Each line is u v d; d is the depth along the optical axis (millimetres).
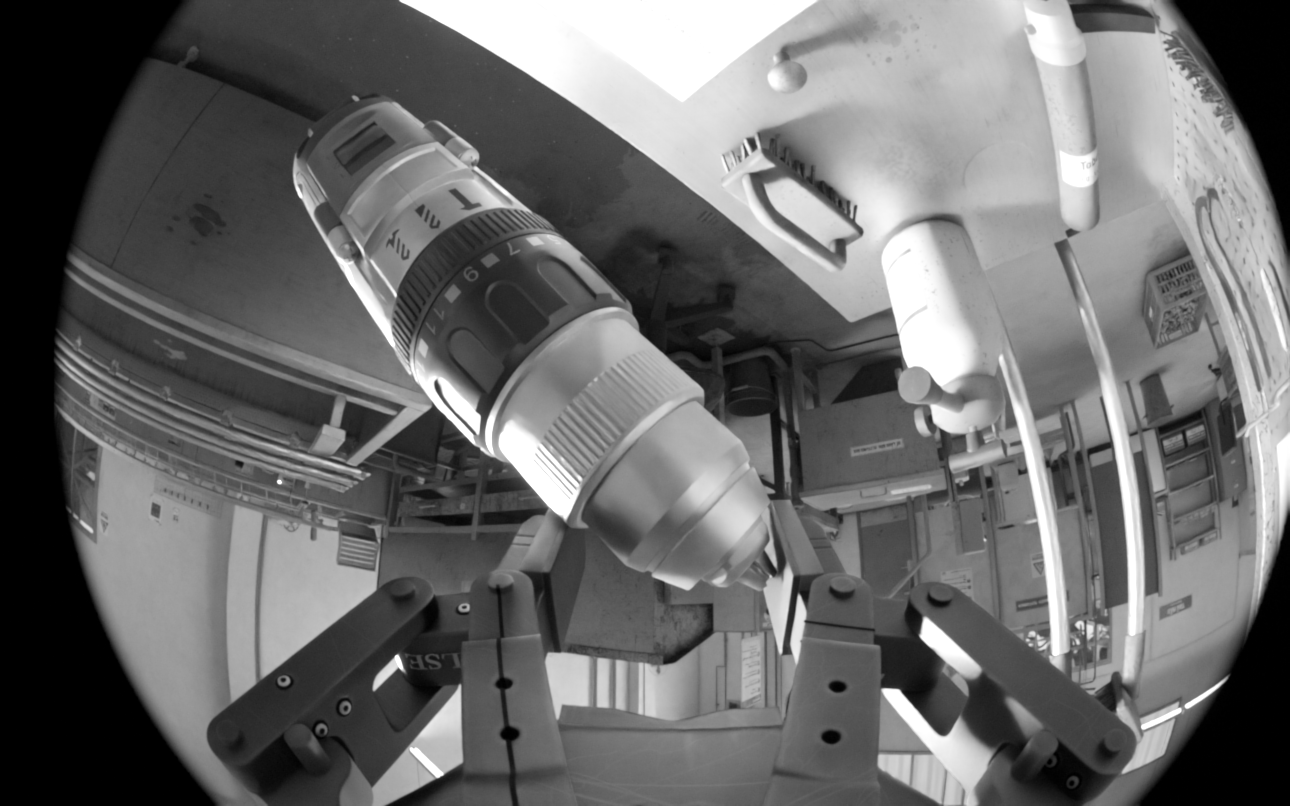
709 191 515
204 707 2710
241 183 894
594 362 102
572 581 113
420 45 1035
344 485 1654
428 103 1223
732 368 2785
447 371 103
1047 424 3951
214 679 3056
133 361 1201
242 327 867
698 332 2506
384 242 111
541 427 99
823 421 2412
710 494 96
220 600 3587
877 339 2534
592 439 96
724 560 99
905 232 543
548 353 102
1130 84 284
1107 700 342
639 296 2214
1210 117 187
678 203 1682
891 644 77
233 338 841
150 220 655
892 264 559
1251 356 234
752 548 100
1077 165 358
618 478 97
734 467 101
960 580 3701
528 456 103
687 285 2137
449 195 115
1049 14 228
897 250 551
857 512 7676
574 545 117
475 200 117
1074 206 416
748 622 1788
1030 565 3293
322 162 122
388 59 1051
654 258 1967
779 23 327
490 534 2738
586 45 351
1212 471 3613
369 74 1081
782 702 7361
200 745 2275
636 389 100
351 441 1889
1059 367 2820
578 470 97
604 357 103
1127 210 452
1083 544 2985
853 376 2975
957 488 4184
